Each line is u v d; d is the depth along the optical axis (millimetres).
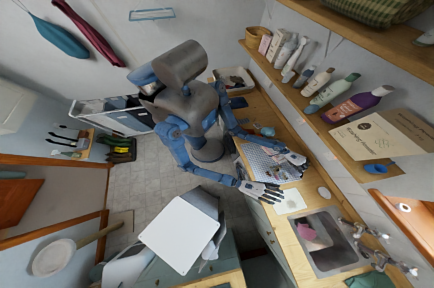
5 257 790
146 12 761
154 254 1149
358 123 462
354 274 637
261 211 935
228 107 800
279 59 781
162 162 1849
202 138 1443
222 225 934
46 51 924
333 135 567
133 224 1456
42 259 872
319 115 638
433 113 391
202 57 376
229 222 1467
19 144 999
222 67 1372
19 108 947
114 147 1805
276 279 962
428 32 304
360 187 662
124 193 1640
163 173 1767
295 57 684
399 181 514
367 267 649
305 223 871
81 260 1147
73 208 1558
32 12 730
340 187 776
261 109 1210
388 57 321
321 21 438
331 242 818
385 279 618
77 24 769
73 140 1306
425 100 397
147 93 508
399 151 383
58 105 1369
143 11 791
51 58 973
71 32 849
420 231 509
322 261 706
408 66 296
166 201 1586
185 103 492
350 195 729
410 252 546
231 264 835
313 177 881
